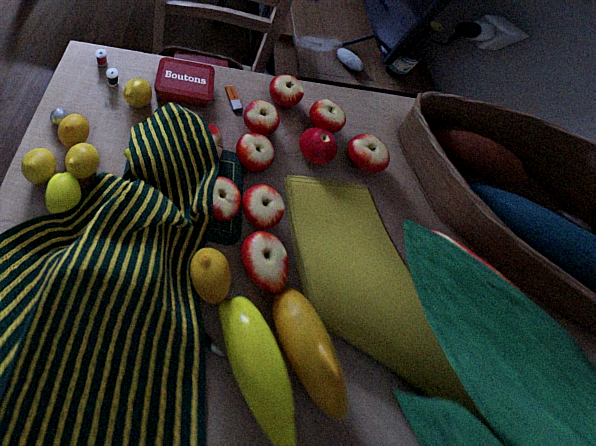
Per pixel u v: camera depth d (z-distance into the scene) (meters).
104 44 1.821
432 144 0.611
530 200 0.668
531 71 0.750
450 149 0.661
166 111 0.686
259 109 0.702
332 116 0.688
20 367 0.479
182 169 0.632
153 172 0.617
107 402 0.475
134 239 0.539
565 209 0.670
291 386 0.494
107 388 0.478
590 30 0.709
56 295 0.490
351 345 0.520
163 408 0.475
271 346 0.466
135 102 0.721
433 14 0.747
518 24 0.774
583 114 0.707
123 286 0.486
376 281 0.539
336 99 0.791
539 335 0.517
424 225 0.616
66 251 0.513
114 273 0.492
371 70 0.946
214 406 0.480
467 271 0.534
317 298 0.520
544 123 0.663
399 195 0.641
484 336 0.511
